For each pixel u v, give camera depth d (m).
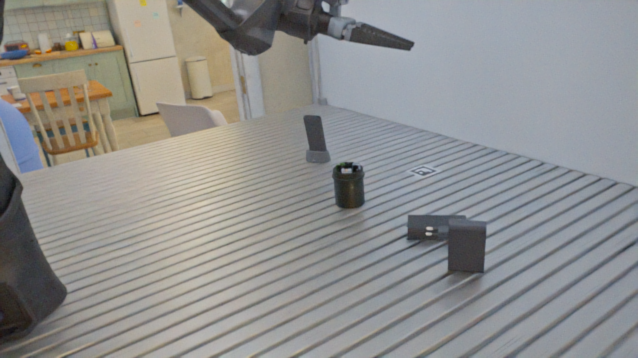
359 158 1.277
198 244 0.911
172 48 5.944
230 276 0.797
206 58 6.898
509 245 0.809
